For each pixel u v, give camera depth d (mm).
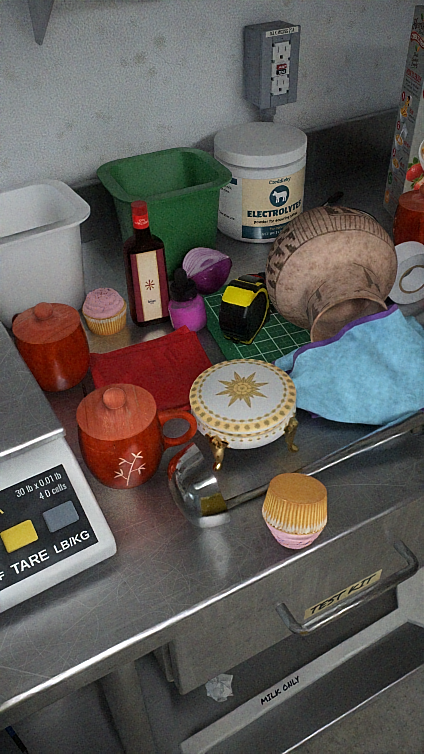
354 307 855
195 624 576
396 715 1315
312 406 712
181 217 890
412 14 1136
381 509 625
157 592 565
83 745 1072
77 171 1005
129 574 579
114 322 850
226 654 666
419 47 924
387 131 1236
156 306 854
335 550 628
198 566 583
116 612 551
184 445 700
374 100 1206
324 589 692
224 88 1044
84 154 995
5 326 885
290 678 1130
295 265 747
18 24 848
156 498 645
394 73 1192
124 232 949
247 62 1020
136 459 614
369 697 1116
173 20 942
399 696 1343
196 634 606
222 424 634
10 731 1084
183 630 571
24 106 911
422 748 1266
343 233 729
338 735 1290
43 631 540
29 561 544
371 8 1089
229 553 593
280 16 1019
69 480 583
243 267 985
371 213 1109
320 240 731
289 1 1011
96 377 779
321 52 1092
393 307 712
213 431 646
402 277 860
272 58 987
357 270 728
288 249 748
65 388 764
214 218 920
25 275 820
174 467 579
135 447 606
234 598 583
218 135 1010
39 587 546
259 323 828
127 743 745
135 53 943
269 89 1016
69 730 1091
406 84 979
